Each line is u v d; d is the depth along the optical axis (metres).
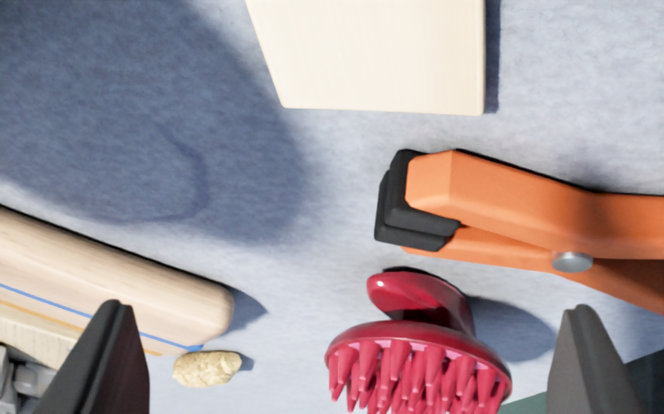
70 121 0.253
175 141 0.254
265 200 0.282
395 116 0.221
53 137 0.265
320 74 0.195
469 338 0.286
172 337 0.372
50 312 0.376
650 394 2.470
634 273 0.256
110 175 0.284
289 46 0.187
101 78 0.226
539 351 0.388
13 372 0.589
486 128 0.218
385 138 0.232
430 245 0.239
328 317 0.386
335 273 0.333
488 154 0.230
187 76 0.219
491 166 0.224
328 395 0.542
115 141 0.260
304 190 0.270
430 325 0.287
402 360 0.282
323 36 0.181
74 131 0.258
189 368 0.477
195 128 0.244
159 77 0.222
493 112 0.211
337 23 0.176
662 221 0.224
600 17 0.169
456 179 0.219
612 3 0.164
